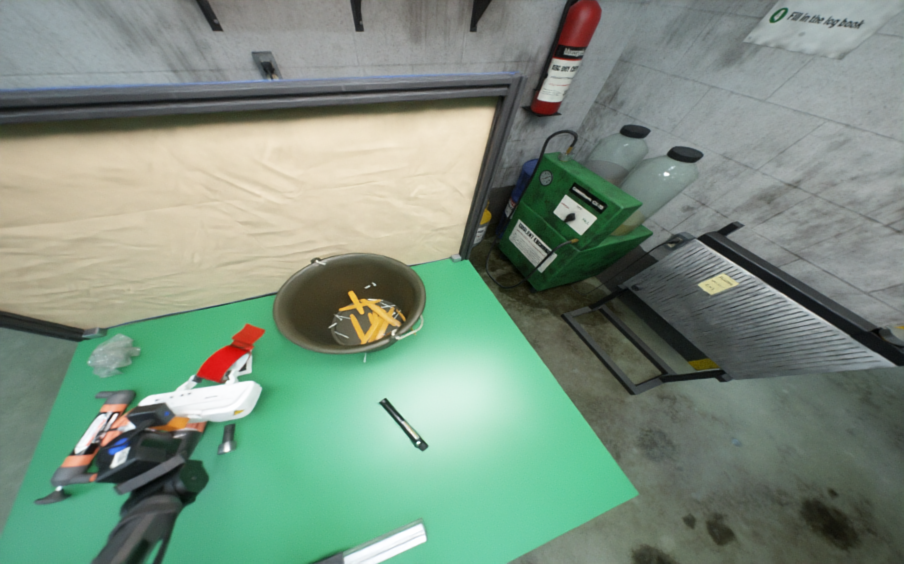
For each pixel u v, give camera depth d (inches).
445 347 29.20
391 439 23.40
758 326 34.32
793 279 30.84
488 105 18.93
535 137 58.83
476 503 20.89
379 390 25.99
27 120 11.83
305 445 22.83
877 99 28.21
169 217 19.41
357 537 19.37
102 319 27.38
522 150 61.10
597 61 47.50
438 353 28.72
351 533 19.49
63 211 16.78
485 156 22.54
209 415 18.65
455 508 20.64
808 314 29.92
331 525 19.71
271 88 13.43
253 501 20.37
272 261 27.32
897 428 50.60
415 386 26.39
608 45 45.54
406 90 15.62
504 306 64.58
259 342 28.60
